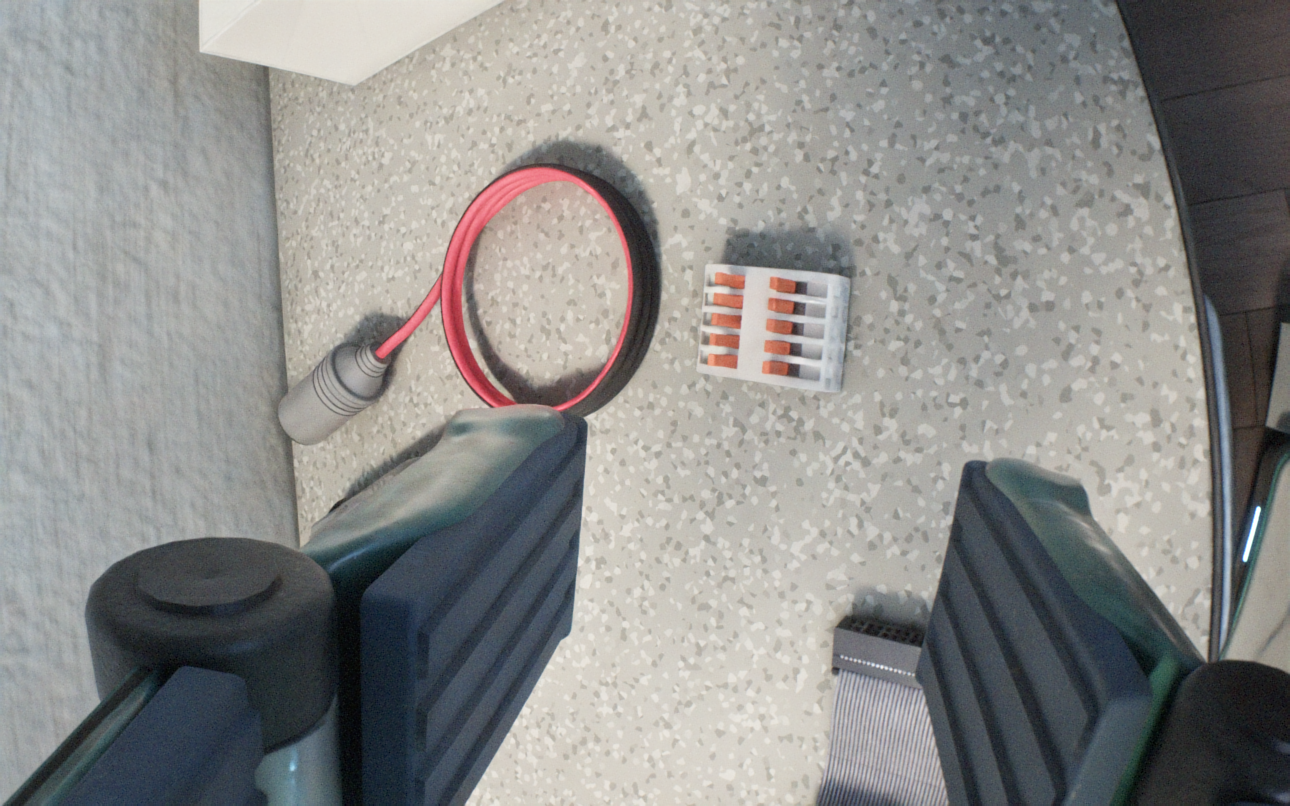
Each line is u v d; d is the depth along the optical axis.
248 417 0.388
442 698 0.056
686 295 0.240
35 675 0.315
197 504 0.368
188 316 0.374
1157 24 0.648
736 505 0.229
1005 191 0.166
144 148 0.368
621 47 0.252
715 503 0.234
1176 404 0.134
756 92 0.218
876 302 0.196
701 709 0.236
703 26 0.229
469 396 0.308
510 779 0.294
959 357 0.178
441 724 0.056
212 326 0.381
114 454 0.347
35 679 0.315
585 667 0.270
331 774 0.053
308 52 0.320
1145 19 0.659
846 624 0.194
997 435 0.171
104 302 0.351
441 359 0.319
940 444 0.183
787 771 0.213
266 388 0.395
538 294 0.283
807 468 0.212
